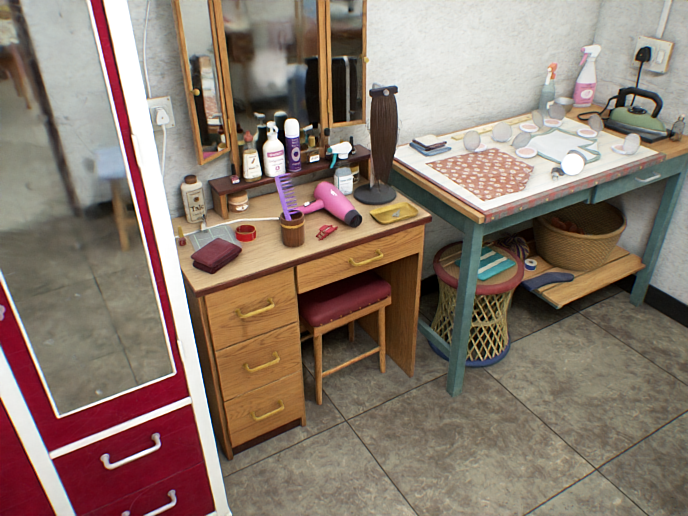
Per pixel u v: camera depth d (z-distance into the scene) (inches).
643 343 97.05
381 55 79.95
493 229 74.07
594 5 96.32
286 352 73.22
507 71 93.33
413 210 75.26
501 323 91.91
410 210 75.51
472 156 83.17
